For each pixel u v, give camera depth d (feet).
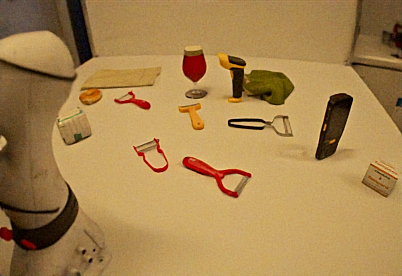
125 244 1.452
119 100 2.972
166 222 1.586
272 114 2.598
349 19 3.372
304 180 1.809
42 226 1.028
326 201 1.625
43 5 6.266
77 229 1.199
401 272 1.096
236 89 2.723
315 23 3.565
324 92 2.983
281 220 1.540
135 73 3.618
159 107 2.841
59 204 1.092
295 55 3.957
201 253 1.391
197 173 1.949
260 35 3.906
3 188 0.861
